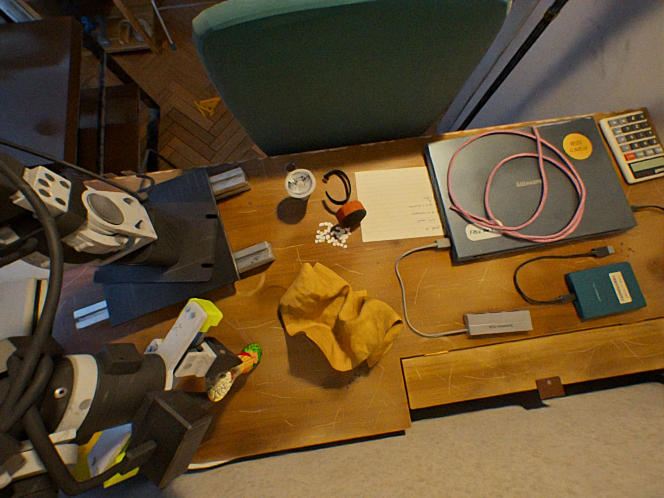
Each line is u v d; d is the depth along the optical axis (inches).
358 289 15.62
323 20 9.78
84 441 6.94
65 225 8.09
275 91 12.74
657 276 15.79
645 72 18.39
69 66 32.35
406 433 15.07
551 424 13.93
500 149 16.49
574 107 23.69
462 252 15.23
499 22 11.06
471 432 14.27
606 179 16.11
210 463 13.89
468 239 15.38
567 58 23.68
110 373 6.74
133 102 43.91
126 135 42.73
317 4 9.35
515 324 14.74
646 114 17.90
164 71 52.54
